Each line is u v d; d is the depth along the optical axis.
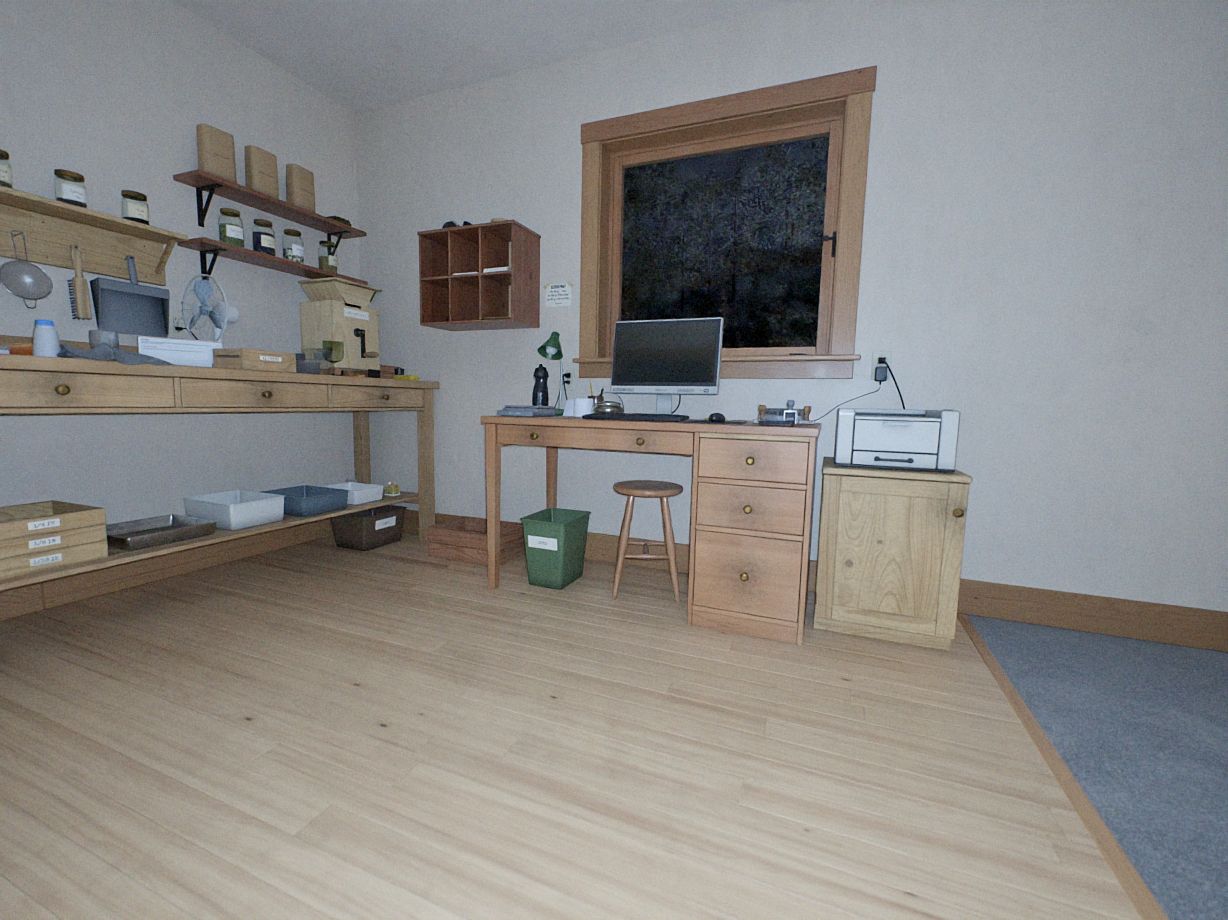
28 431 1.882
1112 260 1.834
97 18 1.986
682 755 1.213
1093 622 1.932
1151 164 1.773
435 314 2.780
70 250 1.942
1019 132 1.899
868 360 2.152
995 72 1.910
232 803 1.042
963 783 1.143
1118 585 1.909
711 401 2.412
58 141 1.908
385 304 3.092
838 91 2.088
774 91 2.176
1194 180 1.737
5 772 1.113
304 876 0.887
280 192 2.673
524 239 2.531
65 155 1.927
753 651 1.735
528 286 2.590
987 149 1.939
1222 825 1.041
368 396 2.541
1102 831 1.016
